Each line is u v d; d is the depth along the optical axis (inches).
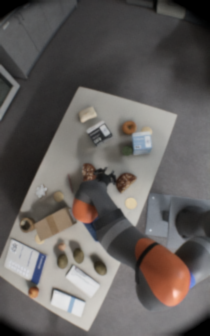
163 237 63.81
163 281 14.45
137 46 84.22
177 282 14.12
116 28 89.56
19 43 74.79
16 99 90.13
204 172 66.04
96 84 83.04
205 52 77.10
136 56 82.87
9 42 69.37
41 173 46.11
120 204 40.88
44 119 83.88
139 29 86.77
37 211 44.06
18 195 77.75
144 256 16.61
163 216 64.61
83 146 45.65
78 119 47.61
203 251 18.82
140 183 41.10
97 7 97.04
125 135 44.28
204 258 18.28
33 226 42.27
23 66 84.05
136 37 85.73
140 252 17.19
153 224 65.00
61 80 87.35
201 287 57.23
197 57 77.19
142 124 44.11
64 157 45.92
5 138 85.81
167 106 74.42
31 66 92.24
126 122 43.50
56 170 45.53
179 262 15.61
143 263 16.29
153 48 82.35
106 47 87.36
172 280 14.22
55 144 47.21
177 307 57.12
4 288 69.64
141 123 44.22
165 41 82.22
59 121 82.12
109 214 21.62
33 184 45.84
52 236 42.03
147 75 79.41
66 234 41.56
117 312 60.46
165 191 67.23
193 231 31.70
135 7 91.83
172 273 14.57
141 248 17.52
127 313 59.77
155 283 14.91
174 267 14.97
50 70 90.33
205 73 74.69
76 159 45.21
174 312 56.84
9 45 70.23
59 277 39.62
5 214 76.95
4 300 68.40
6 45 68.76
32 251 41.59
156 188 68.07
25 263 41.23
